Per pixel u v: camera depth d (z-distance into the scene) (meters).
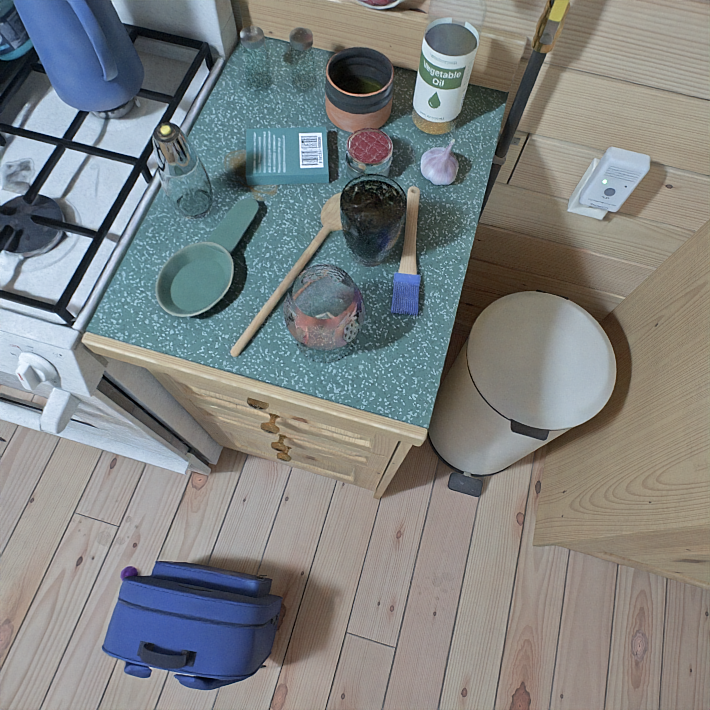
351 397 0.668
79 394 0.790
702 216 1.010
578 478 1.283
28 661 1.337
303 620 1.389
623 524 1.012
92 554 1.434
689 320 0.978
